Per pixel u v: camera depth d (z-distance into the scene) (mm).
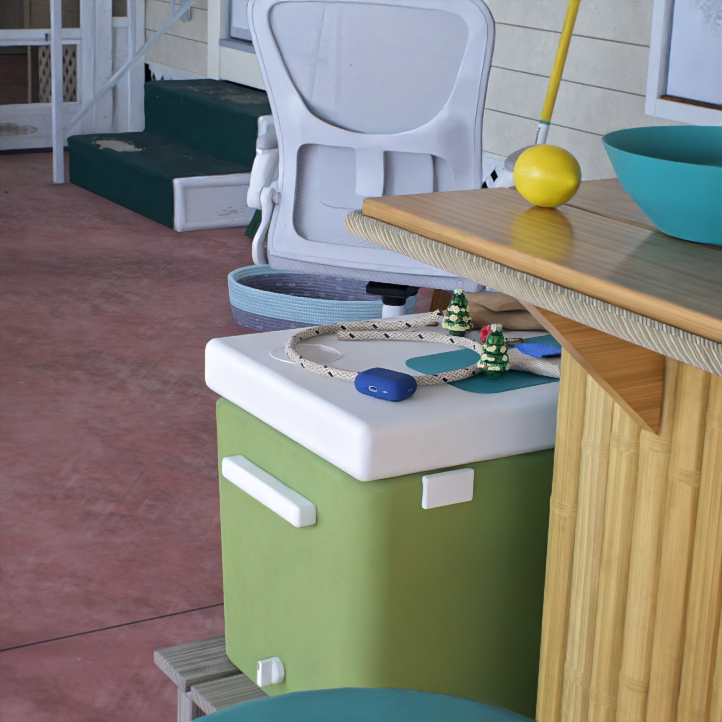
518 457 1782
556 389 1798
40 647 2668
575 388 1640
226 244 5566
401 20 3209
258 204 3487
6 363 4164
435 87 3271
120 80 7250
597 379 1500
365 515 1701
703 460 1492
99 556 3026
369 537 1709
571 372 1639
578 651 1684
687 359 1157
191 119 6251
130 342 4386
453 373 1803
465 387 1789
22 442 3604
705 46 4284
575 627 1682
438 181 3391
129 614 2796
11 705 2482
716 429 1468
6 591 2867
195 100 6194
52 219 5856
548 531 1712
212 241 5603
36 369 4124
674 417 1521
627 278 1262
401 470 1694
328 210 3467
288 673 1887
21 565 2975
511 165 3370
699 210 1347
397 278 3455
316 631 1810
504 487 1773
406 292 3577
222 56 6590
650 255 1343
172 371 4148
